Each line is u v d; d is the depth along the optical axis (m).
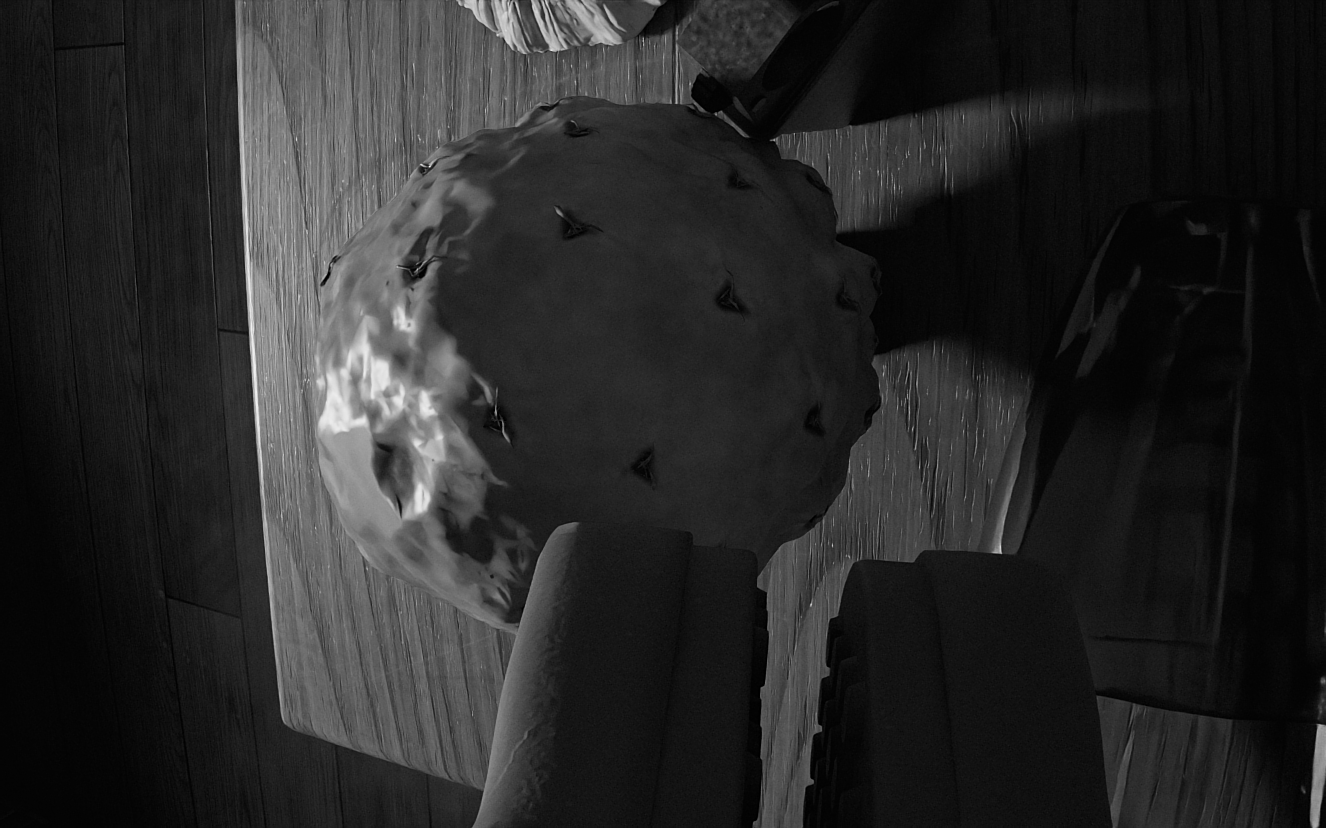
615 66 0.269
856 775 0.057
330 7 0.299
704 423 0.170
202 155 1.777
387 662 0.335
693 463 0.171
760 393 0.177
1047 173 0.234
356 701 0.343
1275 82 0.212
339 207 0.310
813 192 0.201
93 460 2.026
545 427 0.164
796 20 0.189
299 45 0.306
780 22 0.190
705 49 0.197
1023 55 0.231
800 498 0.194
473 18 0.282
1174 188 0.224
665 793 0.050
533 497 0.167
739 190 0.183
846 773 0.058
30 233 1.989
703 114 0.201
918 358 0.253
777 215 0.185
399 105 0.296
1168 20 0.218
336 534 0.333
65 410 2.034
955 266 0.246
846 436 0.202
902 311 0.253
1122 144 0.227
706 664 0.057
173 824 2.145
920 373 0.254
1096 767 0.053
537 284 0.167
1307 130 0.211
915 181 0.246
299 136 0.311
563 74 0.275
